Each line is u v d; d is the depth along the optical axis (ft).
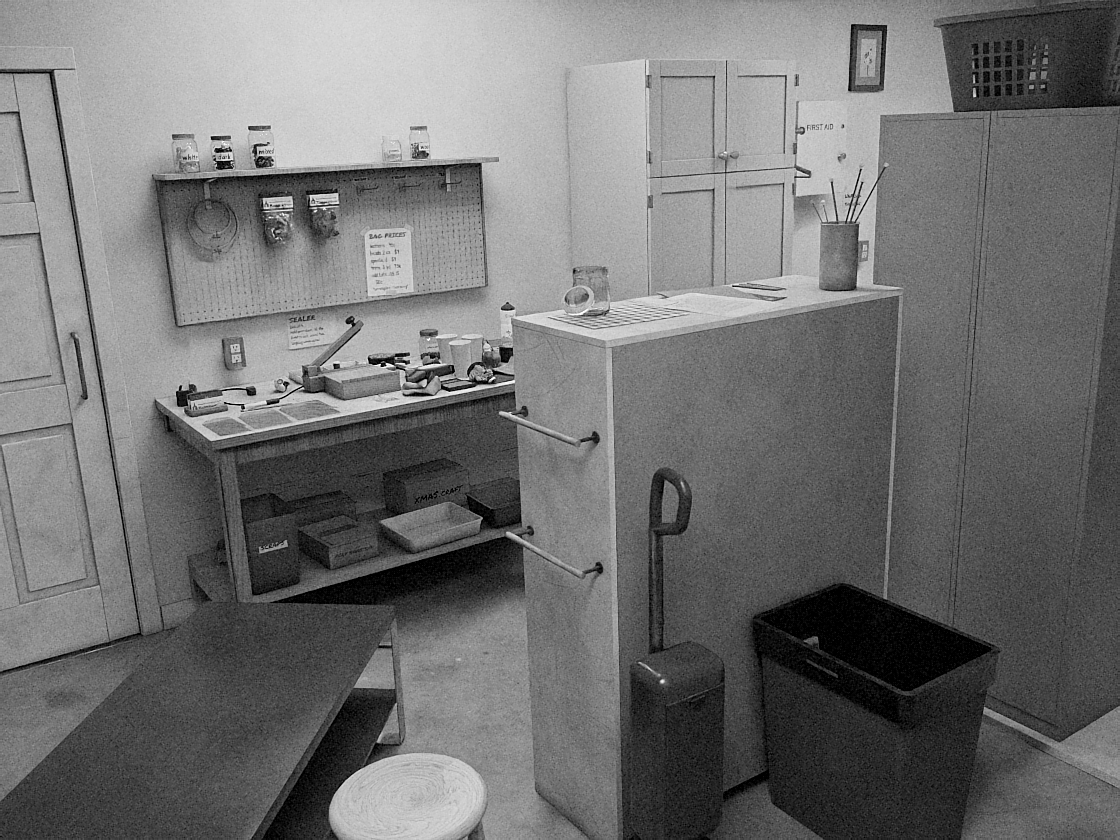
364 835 5.973
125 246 11.901
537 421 8.396
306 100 12.726
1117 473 9.613
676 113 13.647
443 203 13.912
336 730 9.761
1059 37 8.982
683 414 7.992
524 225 14.849
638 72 13.381
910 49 18.647
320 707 8.422
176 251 12.103
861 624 9.347
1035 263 9.356
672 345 7.784
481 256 14.407
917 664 8.887
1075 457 9.380
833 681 8.211
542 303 15.299
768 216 14.968
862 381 9.118
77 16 11.154
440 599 13.641
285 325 13.162
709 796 7.781
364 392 12.115
